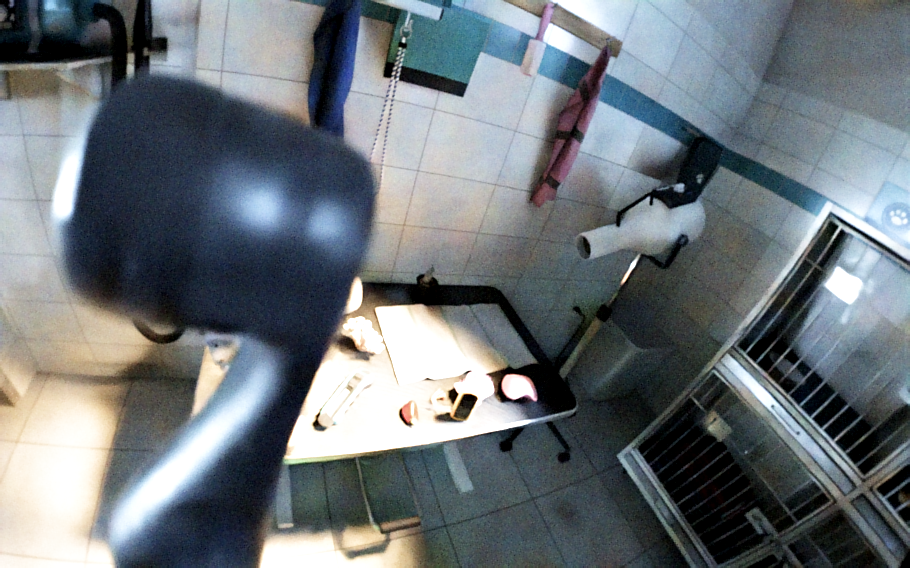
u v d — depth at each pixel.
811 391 0.941
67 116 0.613
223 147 0.084
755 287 1.407
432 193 1.146
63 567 0.541
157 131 0.071
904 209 0.607
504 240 1.375
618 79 1.100
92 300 0.075
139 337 1.059
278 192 0.094
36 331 0.869
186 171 0.076
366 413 0.739
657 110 1.233
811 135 1.135
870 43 0.827
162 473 0.126
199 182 0.080
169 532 0.111
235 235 0.087
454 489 1.224
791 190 1.243
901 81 0.748
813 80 1.093
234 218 0.086
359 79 0.861
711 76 1.210
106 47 0.575
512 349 1.066
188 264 0.082
